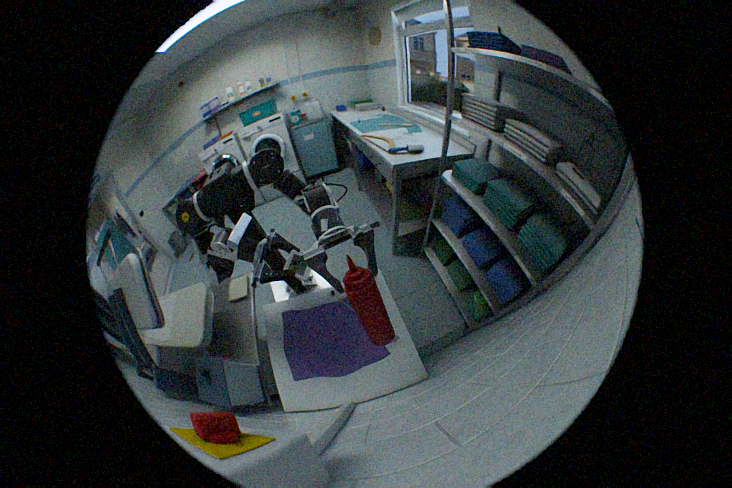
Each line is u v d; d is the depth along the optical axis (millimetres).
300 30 1038
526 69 198
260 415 280
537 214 495
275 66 1383
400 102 1578
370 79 1853
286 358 475
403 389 396
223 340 526
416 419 159
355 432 165
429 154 956
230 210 418
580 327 71
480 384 174
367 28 1115
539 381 70
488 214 682
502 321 596
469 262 925
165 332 345
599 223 147
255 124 1505
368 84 1984
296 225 1962
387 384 412
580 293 131
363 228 342
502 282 702
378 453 87
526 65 166
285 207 2202
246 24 539
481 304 985
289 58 1364
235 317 603
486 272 867
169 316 403
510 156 708
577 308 110
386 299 599
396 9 587
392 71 1335
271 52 1177
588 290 106
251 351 511
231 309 628
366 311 287
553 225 448
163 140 1138
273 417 274
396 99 1575
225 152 1573
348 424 210
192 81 834
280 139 1749
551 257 394
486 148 840
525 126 366
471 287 1164
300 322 563
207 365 288
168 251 1640
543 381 63
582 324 71
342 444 123
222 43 637
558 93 202
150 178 1204
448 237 1053
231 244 295
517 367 139
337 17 990
